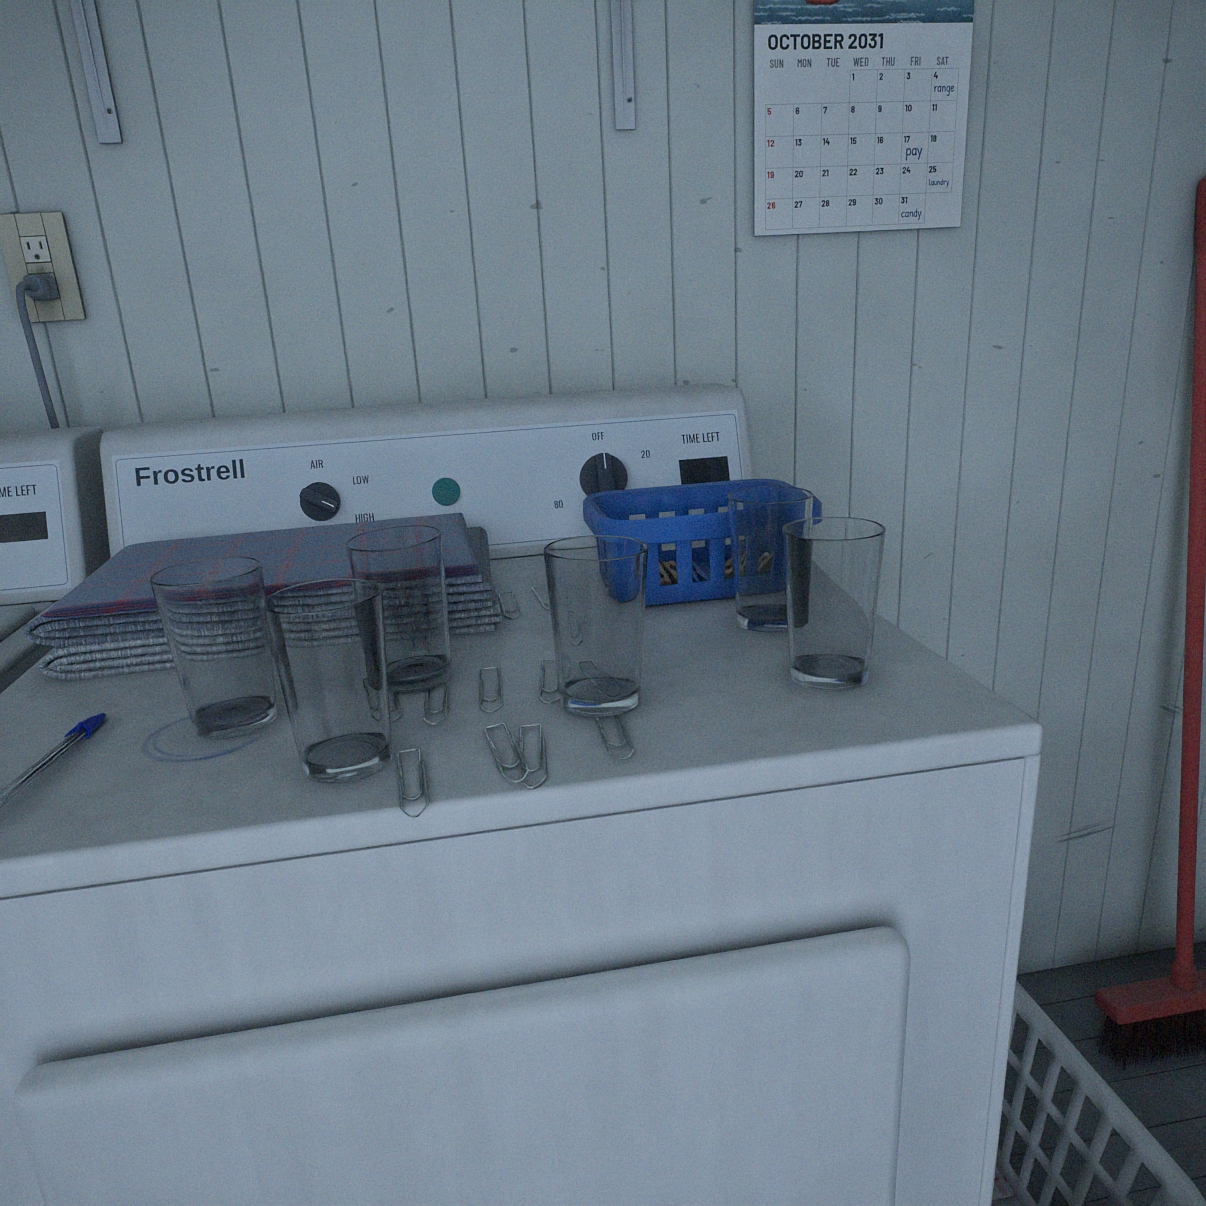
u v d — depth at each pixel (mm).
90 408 1086
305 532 870
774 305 1188
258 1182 504
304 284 1086
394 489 964
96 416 1090
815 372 1225
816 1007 535
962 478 1309
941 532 1329
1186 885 1392
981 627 1390
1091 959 1639
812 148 1130
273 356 1104
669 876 531
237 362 1099
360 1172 514
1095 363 1291
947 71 1131
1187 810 1372
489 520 978
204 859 477
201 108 1014
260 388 1112
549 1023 506
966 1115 634
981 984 599
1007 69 1149
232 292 1075
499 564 954
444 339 1131
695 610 778
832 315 1206
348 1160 510
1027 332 1259
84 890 472
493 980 532
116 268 1047
